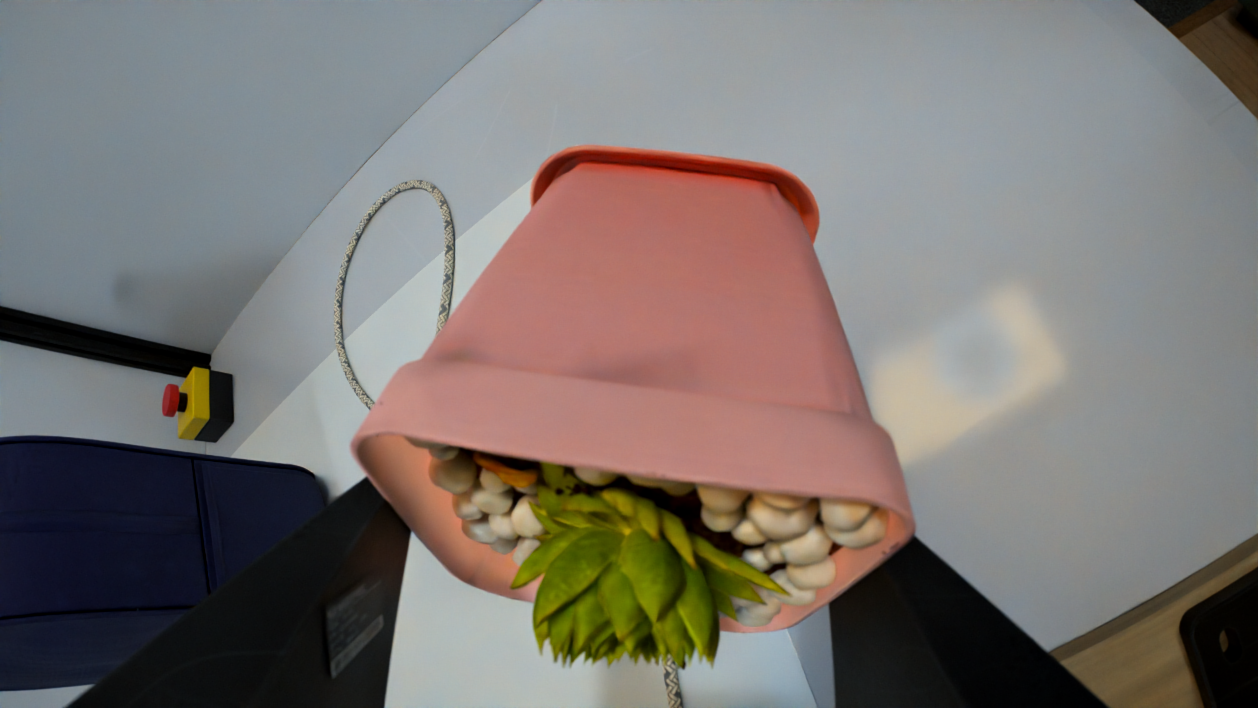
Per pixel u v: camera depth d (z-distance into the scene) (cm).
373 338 40.4
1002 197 20.1
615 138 31.9
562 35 36.9
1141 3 79.2
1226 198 14.3
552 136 34.8
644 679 24.1
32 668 18.7
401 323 38.8
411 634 32.5
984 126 20.9
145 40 27.1
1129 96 17.1
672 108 30.2
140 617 21.1
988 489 18.5
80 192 33.8
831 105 25.1
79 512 20.7
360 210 46.1
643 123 31.0
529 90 37.2
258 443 48.9
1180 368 14.9
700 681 22.7
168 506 26.0
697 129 29.0
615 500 6.7
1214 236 14.6
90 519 21.0
